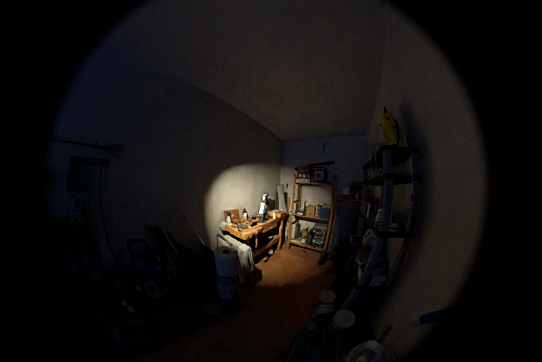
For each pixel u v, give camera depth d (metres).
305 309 0.700
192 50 0.376
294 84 1.023
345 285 0.804
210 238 1.425
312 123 1.920
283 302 0.856
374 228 0.597
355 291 0.470
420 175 0.292
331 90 0.963
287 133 2.520
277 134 2.630
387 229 0.490
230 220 1.565
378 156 0.652
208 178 1.412
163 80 0.558
